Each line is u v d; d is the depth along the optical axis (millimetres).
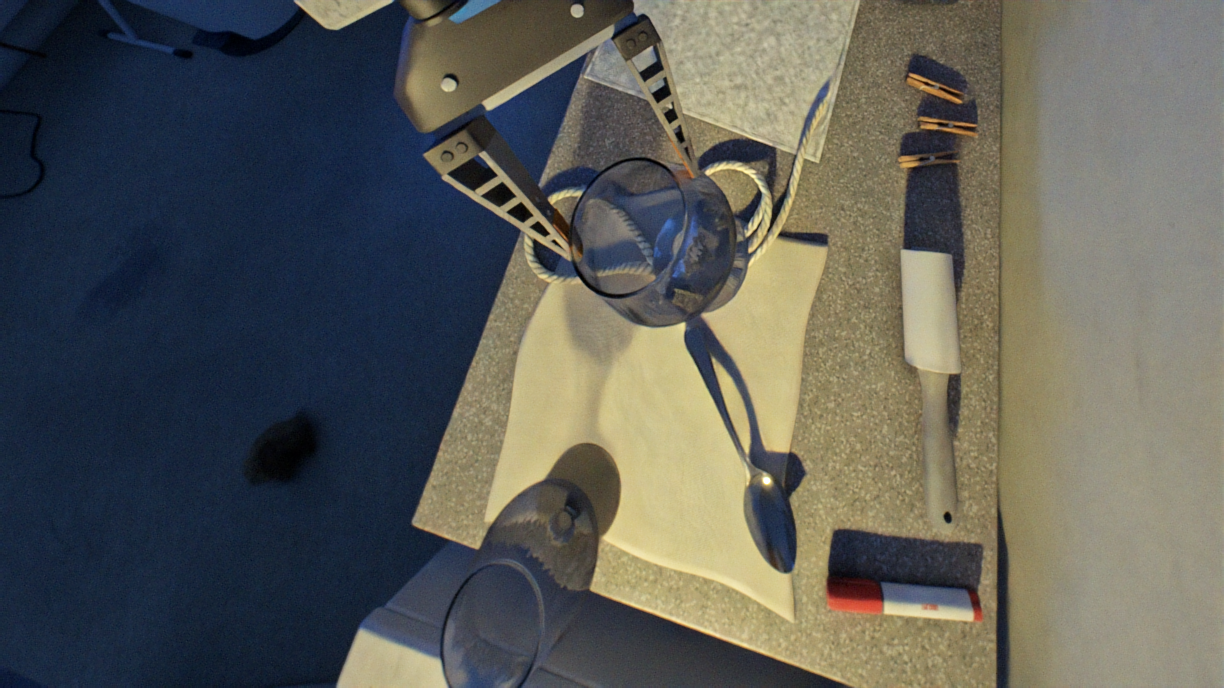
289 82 1458
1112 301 371
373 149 1371
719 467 400
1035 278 475
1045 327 445
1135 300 350
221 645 971
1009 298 514
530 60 179
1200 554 271
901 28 558
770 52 544
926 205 479
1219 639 253
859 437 406
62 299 1231
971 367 425
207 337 1191
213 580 1011
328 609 990
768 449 403
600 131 516
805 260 460
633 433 410
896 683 349
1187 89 341
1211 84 322
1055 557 378
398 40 1508
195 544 1034
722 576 373
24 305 1227
